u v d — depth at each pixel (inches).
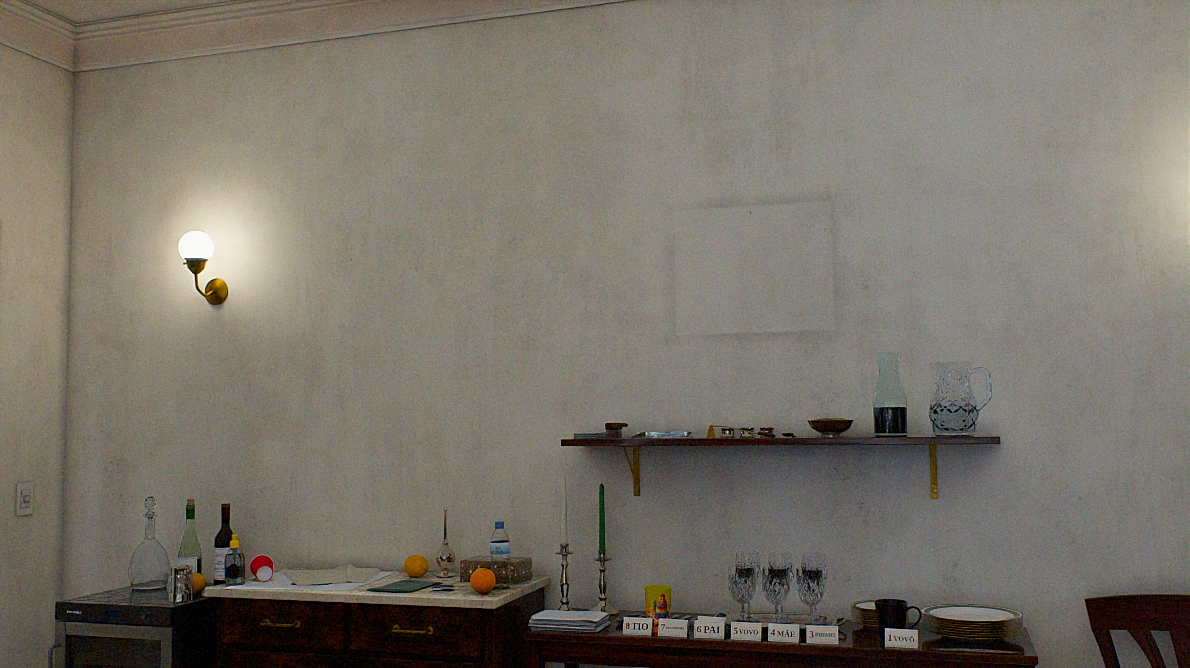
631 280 144.95
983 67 133.53
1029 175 131.11
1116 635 124.94
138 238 168.95
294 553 157.11
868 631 125.33
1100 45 129.76
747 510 138.34
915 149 135.26
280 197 161.88
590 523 144.34
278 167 162.34
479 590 130.21
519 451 147.98
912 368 133.58
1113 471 126.20
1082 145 129.59
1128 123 128.26
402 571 151.15
